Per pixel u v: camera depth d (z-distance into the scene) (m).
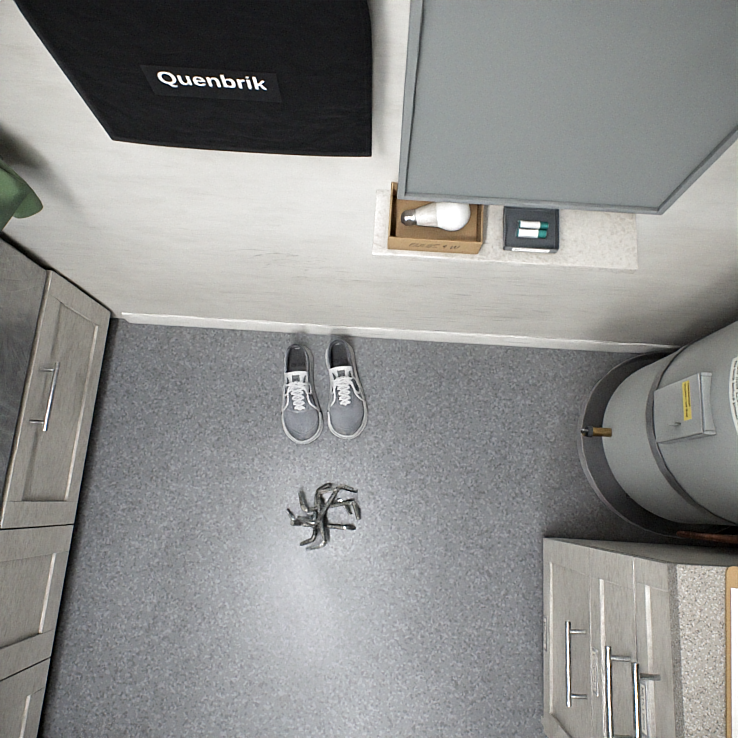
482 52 0.570
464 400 1.852
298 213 1.125
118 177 1.033
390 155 0.920
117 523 1.748
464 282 1.421
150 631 1.682
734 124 0.651
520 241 1.001
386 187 1.014
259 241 1.259
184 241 1.281
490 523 1.767
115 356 1.864
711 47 0.548
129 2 0.582
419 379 1.864
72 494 1.631
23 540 1.414
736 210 1.022
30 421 1.407
